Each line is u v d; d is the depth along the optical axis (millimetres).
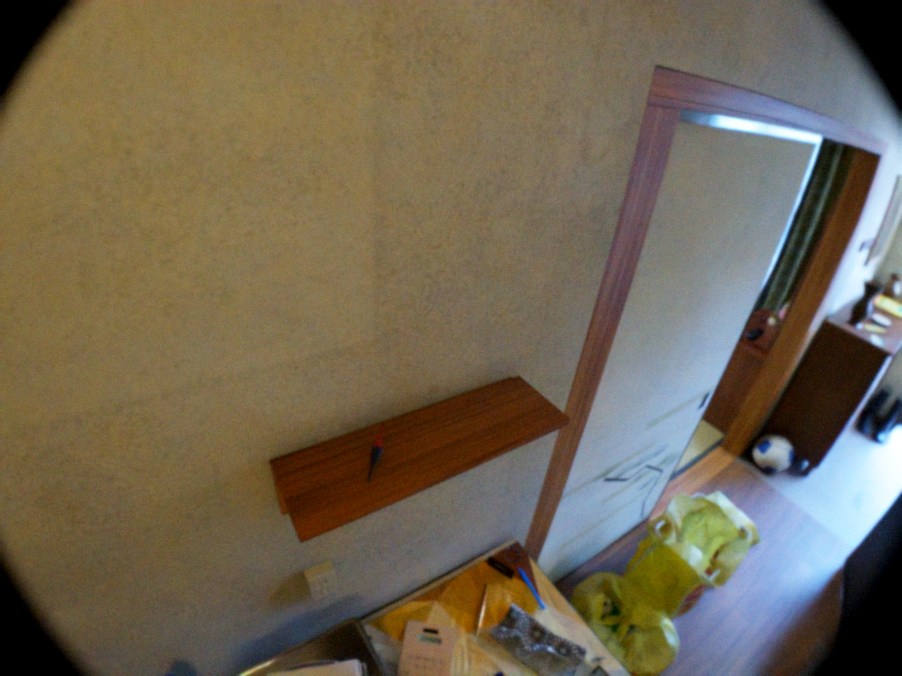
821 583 1816
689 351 1360
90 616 570
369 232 532
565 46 548
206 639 738
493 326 739
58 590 519
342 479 580
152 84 346
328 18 395
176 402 501
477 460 628
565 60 559
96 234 377
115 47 316
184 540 604
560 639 945
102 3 292
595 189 711
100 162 352
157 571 603
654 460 1713
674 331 1224
